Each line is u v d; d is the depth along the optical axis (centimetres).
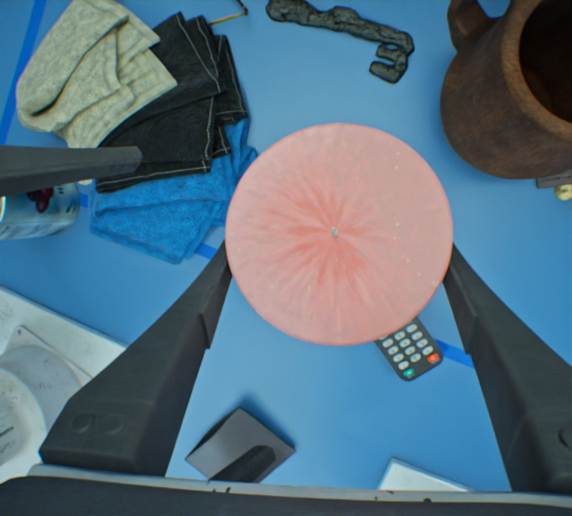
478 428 43.4
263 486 7.1
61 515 6.0
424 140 41.2
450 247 12.2
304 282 12.6
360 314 12.3
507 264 41.3
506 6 38.7
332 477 46.4
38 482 6.6
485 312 10.1
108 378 8.8
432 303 42.8
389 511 5.8
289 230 12.8
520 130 25.9
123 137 40.1
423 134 41.2
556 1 26.7
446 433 44.0
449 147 40.9
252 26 42.5
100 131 38.5
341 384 45.1
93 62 38.9
